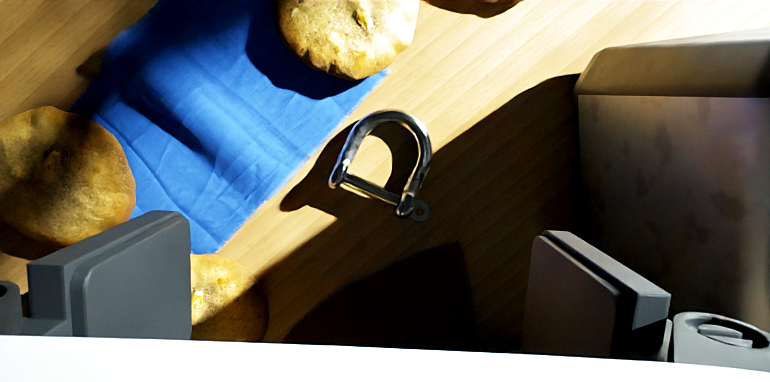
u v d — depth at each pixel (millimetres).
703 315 67
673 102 204
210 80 282
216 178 297
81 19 270
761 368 52
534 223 326
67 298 65
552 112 309
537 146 313
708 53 193
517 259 331
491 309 339
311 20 266
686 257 211
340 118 296
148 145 289
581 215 300
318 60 273
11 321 53
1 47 270
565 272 87
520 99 305
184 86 276
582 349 79
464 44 294
